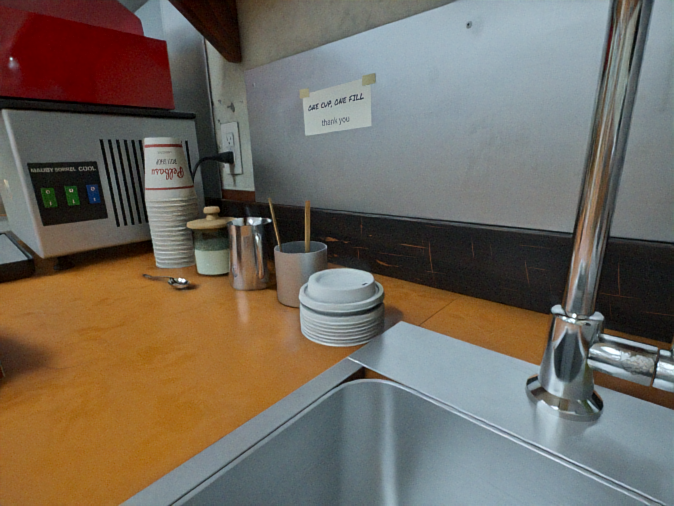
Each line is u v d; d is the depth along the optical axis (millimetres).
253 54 699
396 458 320
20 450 245
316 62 587
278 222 737
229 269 545
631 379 233
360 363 332
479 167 446
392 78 500
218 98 815
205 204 934
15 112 573
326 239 650
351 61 540
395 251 550
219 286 555
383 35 495
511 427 248
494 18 399
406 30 471
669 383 219
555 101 377
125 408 283
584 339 243
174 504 201
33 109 592
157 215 634
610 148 215
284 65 638
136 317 452
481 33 411
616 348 236
